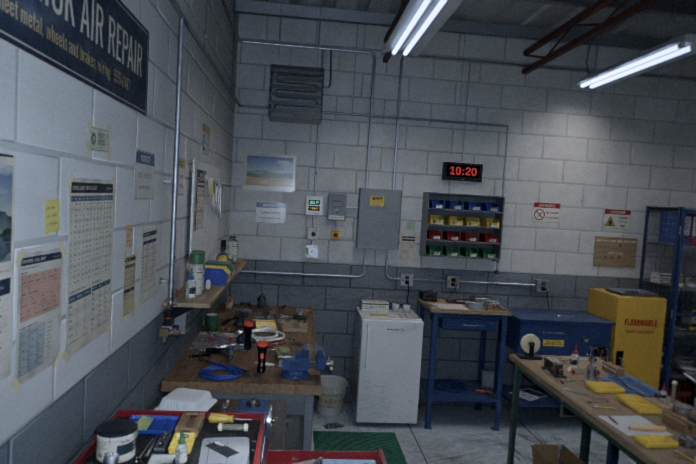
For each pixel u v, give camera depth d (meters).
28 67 1.130
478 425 4.419
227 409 2.256
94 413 1.622
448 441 4.082
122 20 1.671
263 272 4.577
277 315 3.876
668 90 4.811
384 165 4.631
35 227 1.196
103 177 1.590
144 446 1.534
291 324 3.546
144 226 2.038
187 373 2.522
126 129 1.775
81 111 1.410
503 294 4.803
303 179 4.576
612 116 4.783
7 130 1.061
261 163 4.534
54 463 1.361
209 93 3.274
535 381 2.985
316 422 4.284
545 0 3.552
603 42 4.419
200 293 2.577
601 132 4.783
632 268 4.893
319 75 4.326
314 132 4.557
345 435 4.064
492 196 4.539
